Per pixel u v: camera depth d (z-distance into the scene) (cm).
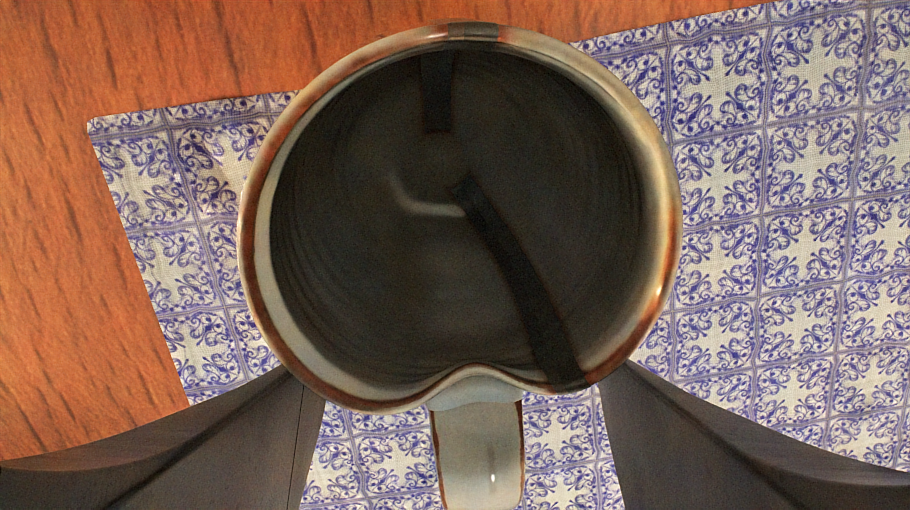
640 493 11.7
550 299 16.7
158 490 7.1
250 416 9.8
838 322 24.9
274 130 10.1
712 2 20.0
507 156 20.2
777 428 26.8
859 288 24.4
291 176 14.2
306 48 19.7
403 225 20.6
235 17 19.2
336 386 12.4
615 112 11.1
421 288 18.9
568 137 16.9
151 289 22.3
